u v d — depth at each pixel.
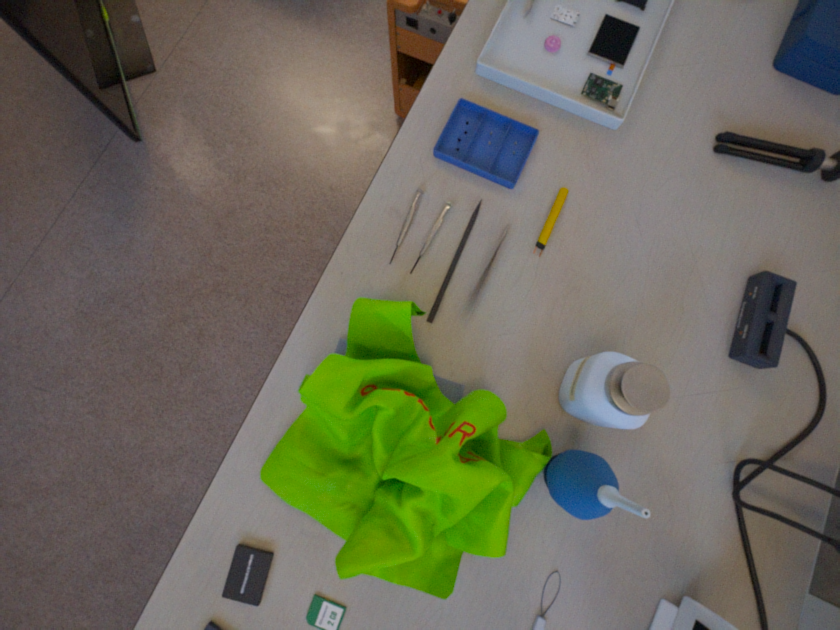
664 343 0.450
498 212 0.479
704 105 0.509
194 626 0.392
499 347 0.448
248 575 0.395
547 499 0.417
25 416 1.164
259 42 1.417
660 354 0.447
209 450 1.149
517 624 0.395
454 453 0.331
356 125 1.356
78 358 1.197
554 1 0.536
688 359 0.447
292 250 1.268
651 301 0.459
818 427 0.433
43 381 1.184
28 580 1.080
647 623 0.396
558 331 0.452
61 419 1.163
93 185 1.307
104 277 1.247
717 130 0.503
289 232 1.280
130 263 1.256
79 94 1.372
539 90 0.496
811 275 0.467
